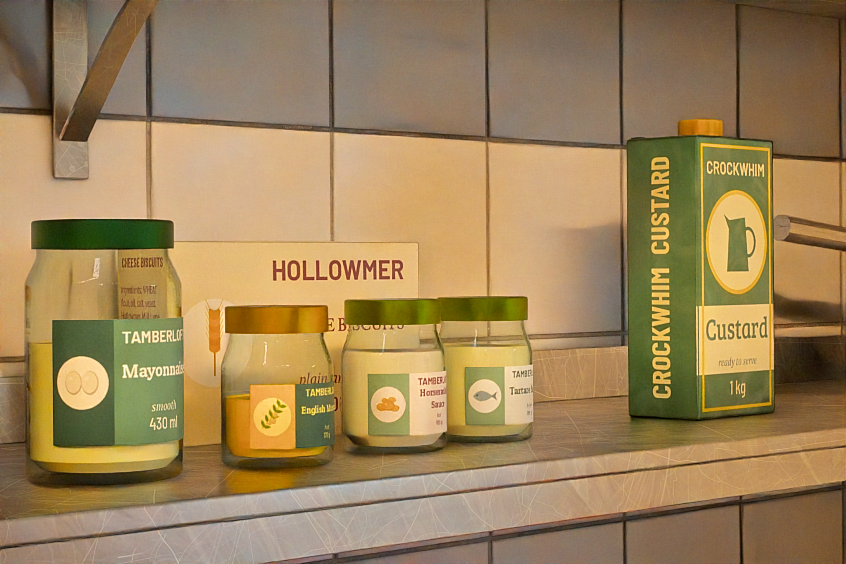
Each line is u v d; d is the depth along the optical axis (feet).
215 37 3.886
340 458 3.205
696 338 3.935
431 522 2.968
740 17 5.096
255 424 3.038
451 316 3.488
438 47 4.321
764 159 4.113
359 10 4.156
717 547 5.023
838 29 5.411
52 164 3.621
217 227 3.888
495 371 3.457
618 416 4.075
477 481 3.038
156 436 2.853
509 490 3.089
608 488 3.257
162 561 2.615
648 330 4.026
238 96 3.926
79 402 2.809
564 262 4.613
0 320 3.540
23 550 2.464
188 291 3.443
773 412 4.154
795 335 5.265
